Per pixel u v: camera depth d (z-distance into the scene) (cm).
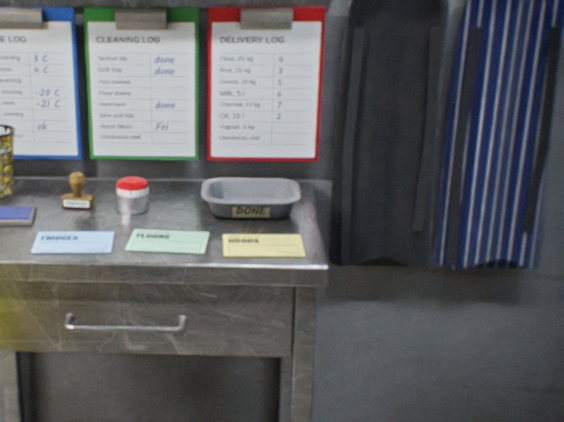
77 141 203.7
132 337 175.6
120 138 202.6
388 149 197.1
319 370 223.8
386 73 190.4
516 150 195.8
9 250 174.3
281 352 174.7
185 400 229.1
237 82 196.7
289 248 173.0
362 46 188.2
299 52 193.6
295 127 199.3
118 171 209.1
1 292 173.9
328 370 223.6
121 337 175.7
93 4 195.1
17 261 169.9
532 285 212.6
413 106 193.0
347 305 217.3
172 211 191.3
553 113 198.5
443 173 198.8
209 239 177.9
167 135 201.7
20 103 201.3
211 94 198.1
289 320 172.2
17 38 196.3
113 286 172.0
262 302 171.3
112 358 226.2
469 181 197.5
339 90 194.0
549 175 203.3
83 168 209.4
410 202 199.7
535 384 221.4
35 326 176.0
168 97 198.7
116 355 225.9
